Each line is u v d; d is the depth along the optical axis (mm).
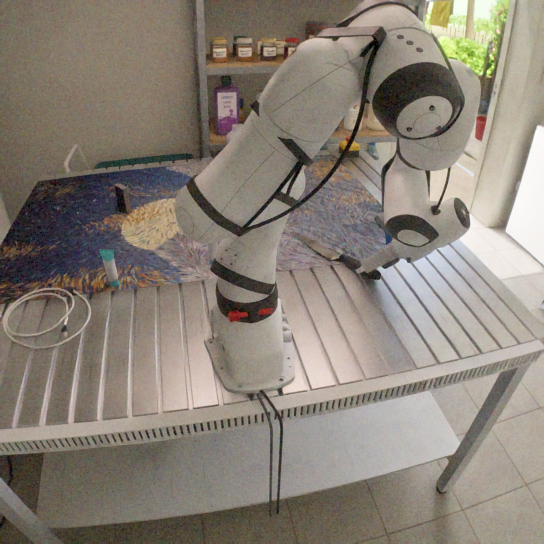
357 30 463
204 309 976
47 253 1148
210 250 1085
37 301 976
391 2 483
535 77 2375
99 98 1955
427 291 1044
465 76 511
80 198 1436
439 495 1396
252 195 612
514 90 2496
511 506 1335
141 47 1863
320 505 1381
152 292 1019
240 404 765
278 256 1155
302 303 1018
